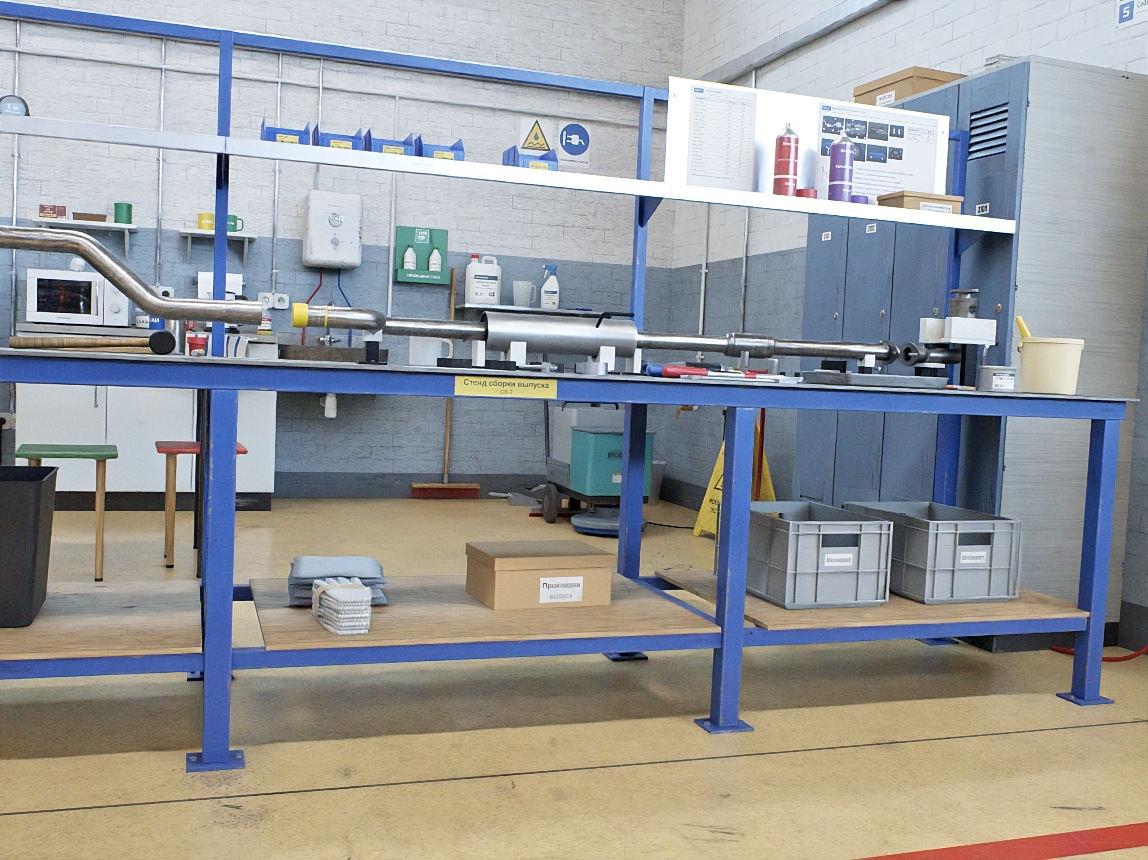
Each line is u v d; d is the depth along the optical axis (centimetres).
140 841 183.9
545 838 192.7
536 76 298.9
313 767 220.8
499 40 649.5
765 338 303.9
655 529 571.6
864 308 404.4
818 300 434.2
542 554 266.9
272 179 613.4
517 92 655.3
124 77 585.0
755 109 320.4
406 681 282.8
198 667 217.0
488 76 294.6
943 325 328.2
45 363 203.3
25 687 262.8
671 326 695.1
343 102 623.0
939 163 342.3
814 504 316.8
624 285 686.2
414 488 645.4
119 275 216.2
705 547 520.4
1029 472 339.7
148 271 595.8
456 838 191.1
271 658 221.5
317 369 219.5
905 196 320.4
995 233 339.3
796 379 263.4
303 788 209.9
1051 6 390.6
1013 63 335.8
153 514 544.1
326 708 258.2
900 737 255.9
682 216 683.2
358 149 268.3
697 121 314.7
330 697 266.6
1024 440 338.2
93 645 213.8
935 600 289.2
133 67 586.1
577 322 286.7
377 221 633.9
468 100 646.1
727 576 252.8
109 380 207.1
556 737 245.5
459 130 645.6
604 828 198.1
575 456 550.3
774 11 579.5
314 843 186.4
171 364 210.5
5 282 573.5
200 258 604.0
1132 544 352.0
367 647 227.8
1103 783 231.4
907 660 326.8
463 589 282.6
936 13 451.8
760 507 314.1
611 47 672.4
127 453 544.8
